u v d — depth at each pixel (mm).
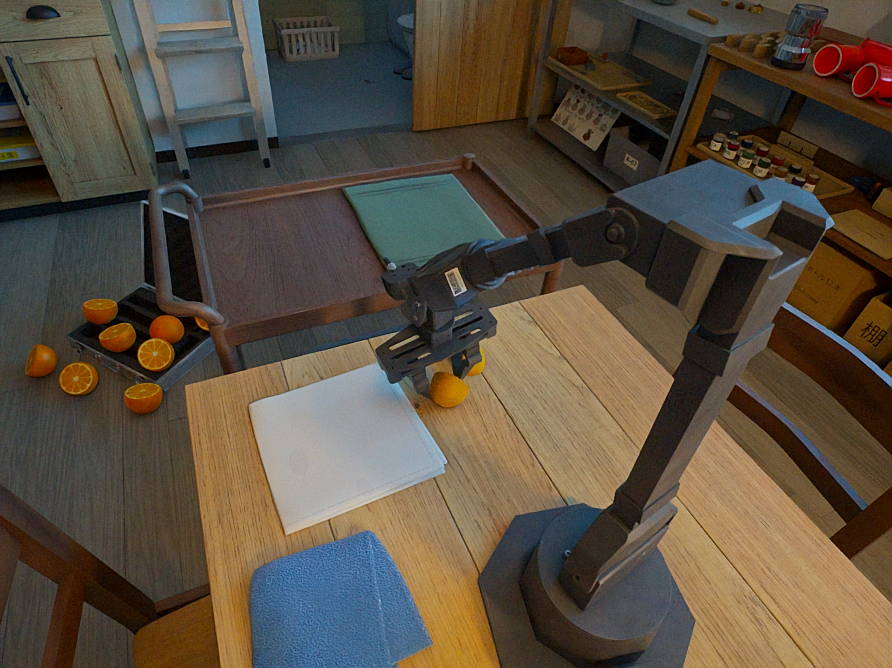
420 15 2701
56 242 2175
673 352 1882
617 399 764
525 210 1109
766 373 1830
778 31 1987
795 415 1700
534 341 843
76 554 638
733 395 916
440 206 1133
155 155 2577
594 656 478
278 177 2652
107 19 1959
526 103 3273
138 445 1501
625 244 288
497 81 3103
